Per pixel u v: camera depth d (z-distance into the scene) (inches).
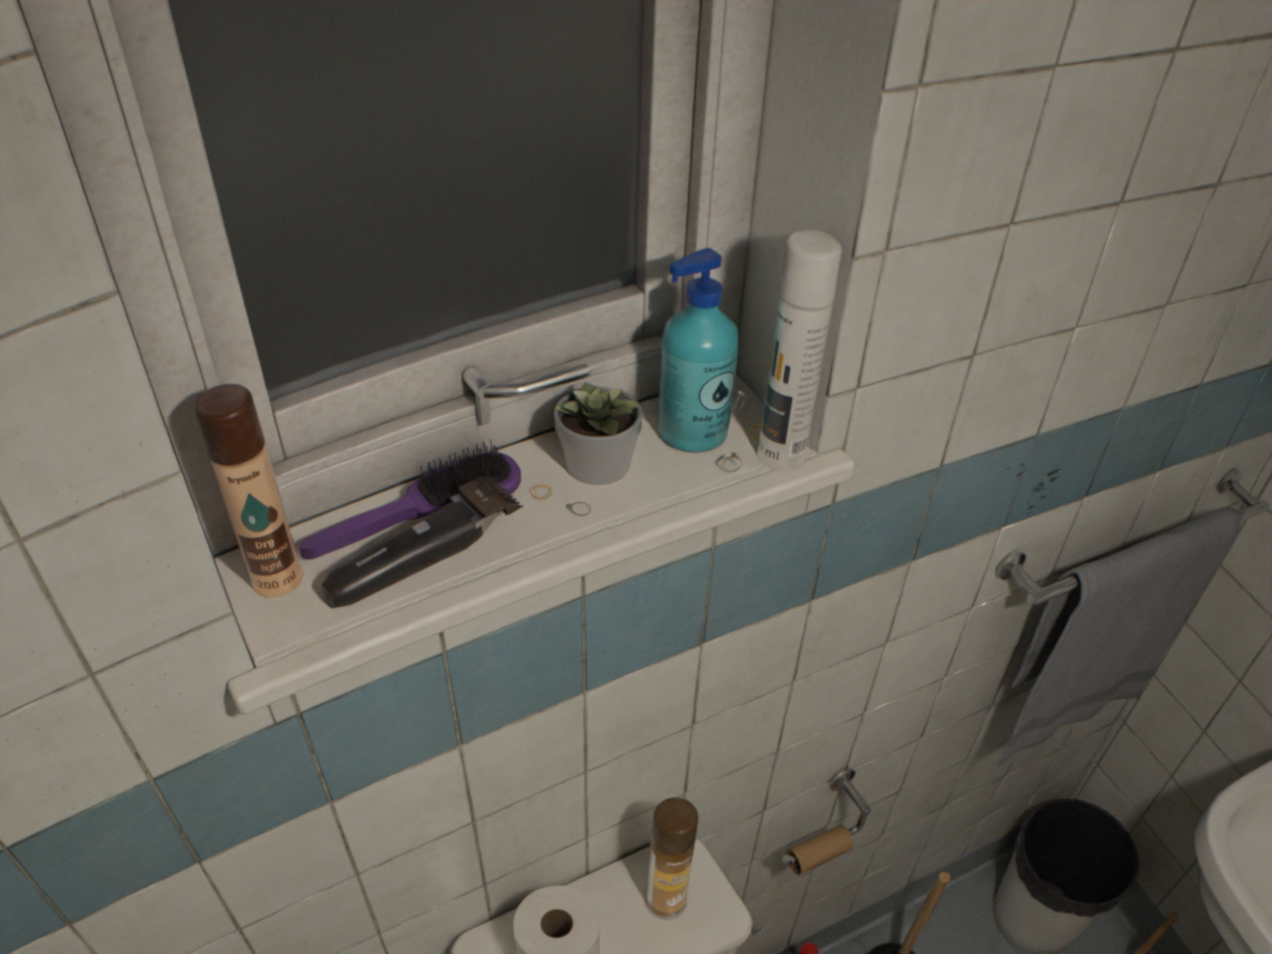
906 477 46.71
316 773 44.31
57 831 39.22
